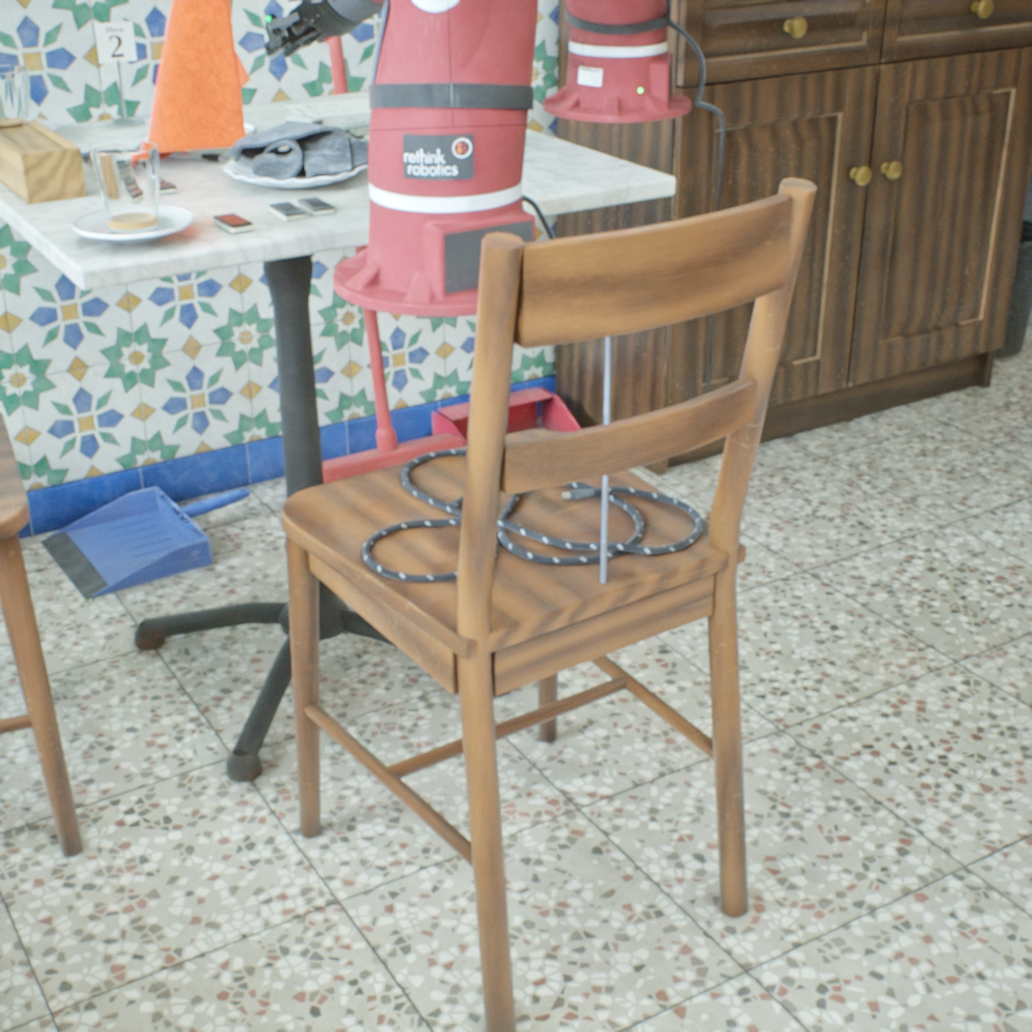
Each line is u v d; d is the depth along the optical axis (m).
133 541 2.478
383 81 1.226
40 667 1.634
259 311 2.577
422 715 2.009
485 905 1.427
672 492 2.649
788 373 2.755
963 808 1.817
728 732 1.555
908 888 1.684
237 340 2.577
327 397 2.715
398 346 2.753
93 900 1.675
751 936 1.615
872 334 2.833
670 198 2.479
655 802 1.832
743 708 2.020
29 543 2.483
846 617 2.242
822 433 2.891
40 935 1.624
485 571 1.288
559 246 1.135
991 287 2.961
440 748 1.599
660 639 2.189
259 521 2.554
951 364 3.048
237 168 1.686
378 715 2.010
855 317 2.792
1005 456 2.783
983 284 2.957
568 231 2.780
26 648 1.615
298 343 1.884
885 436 2.875
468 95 1.199
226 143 1.740
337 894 1.682
